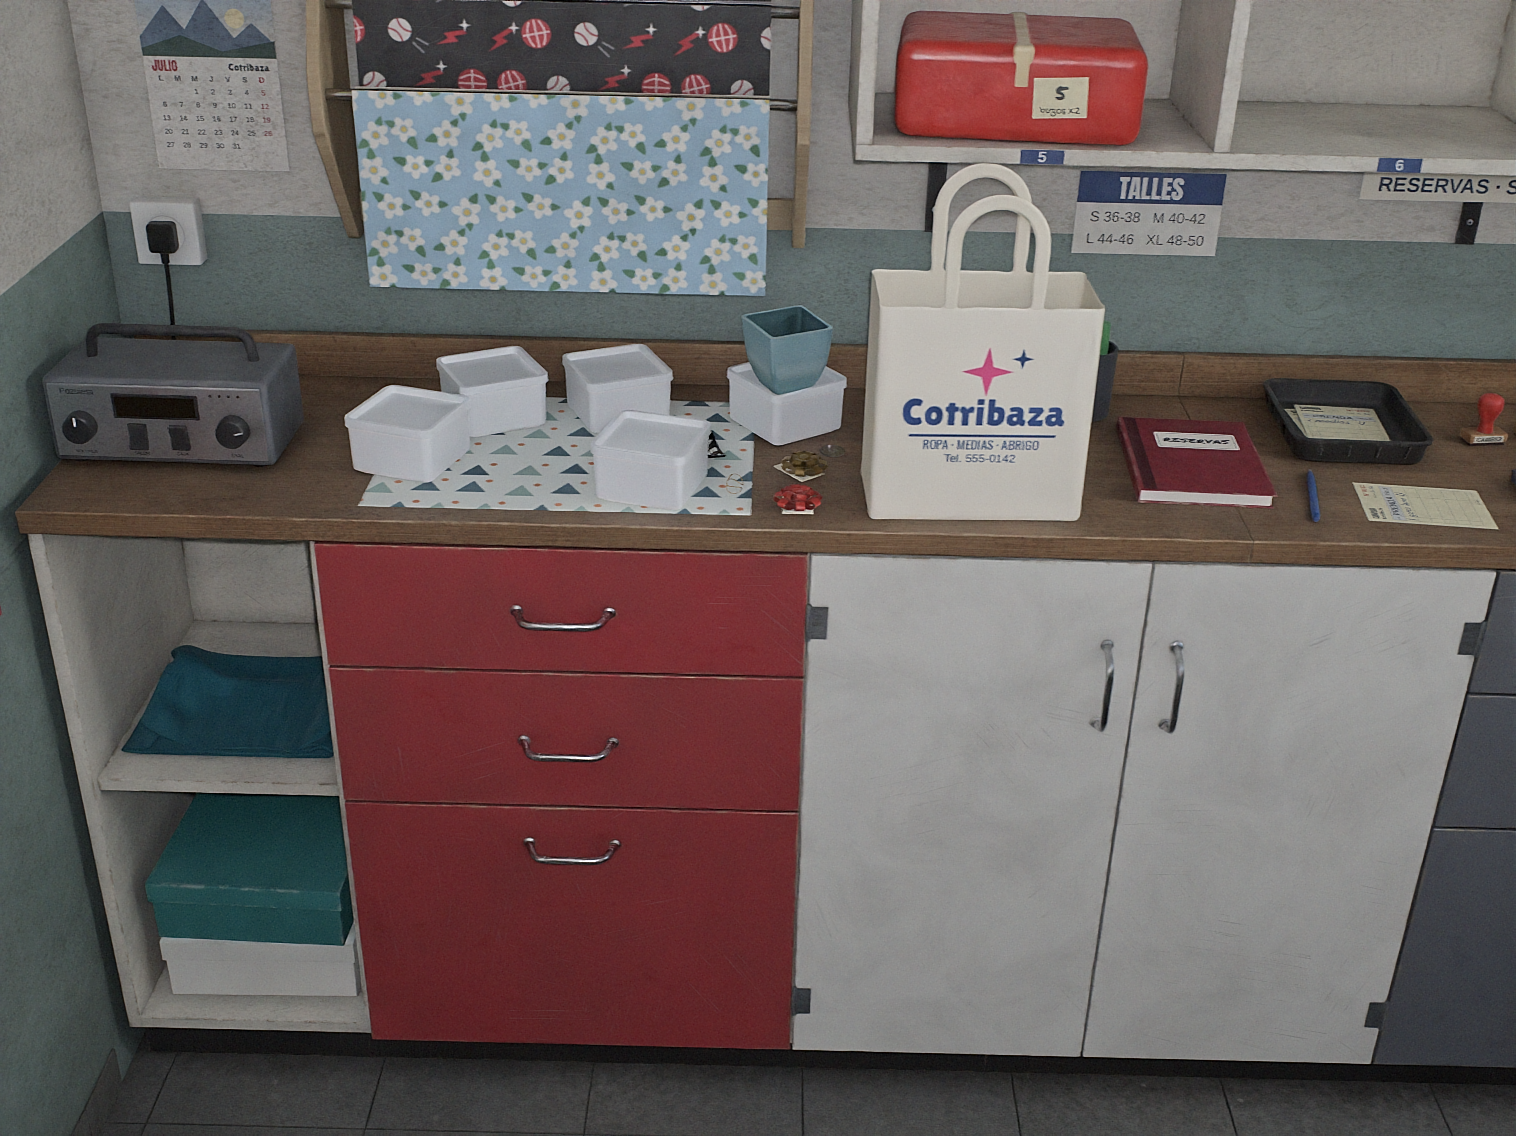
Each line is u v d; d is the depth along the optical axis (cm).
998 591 200.4
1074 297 200.4
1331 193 222.6
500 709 209.2
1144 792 213.8
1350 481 211.3
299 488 203.8
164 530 197.9
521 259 214.0
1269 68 214.4
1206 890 221.0
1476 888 220.2
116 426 205.2
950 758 211.8
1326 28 212.0
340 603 202.4
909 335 188.8
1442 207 223.3
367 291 230.9
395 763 213.3
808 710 208.7
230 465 209.0
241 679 234.7
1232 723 208.7
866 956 227.1
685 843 218.6
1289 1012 230.7
